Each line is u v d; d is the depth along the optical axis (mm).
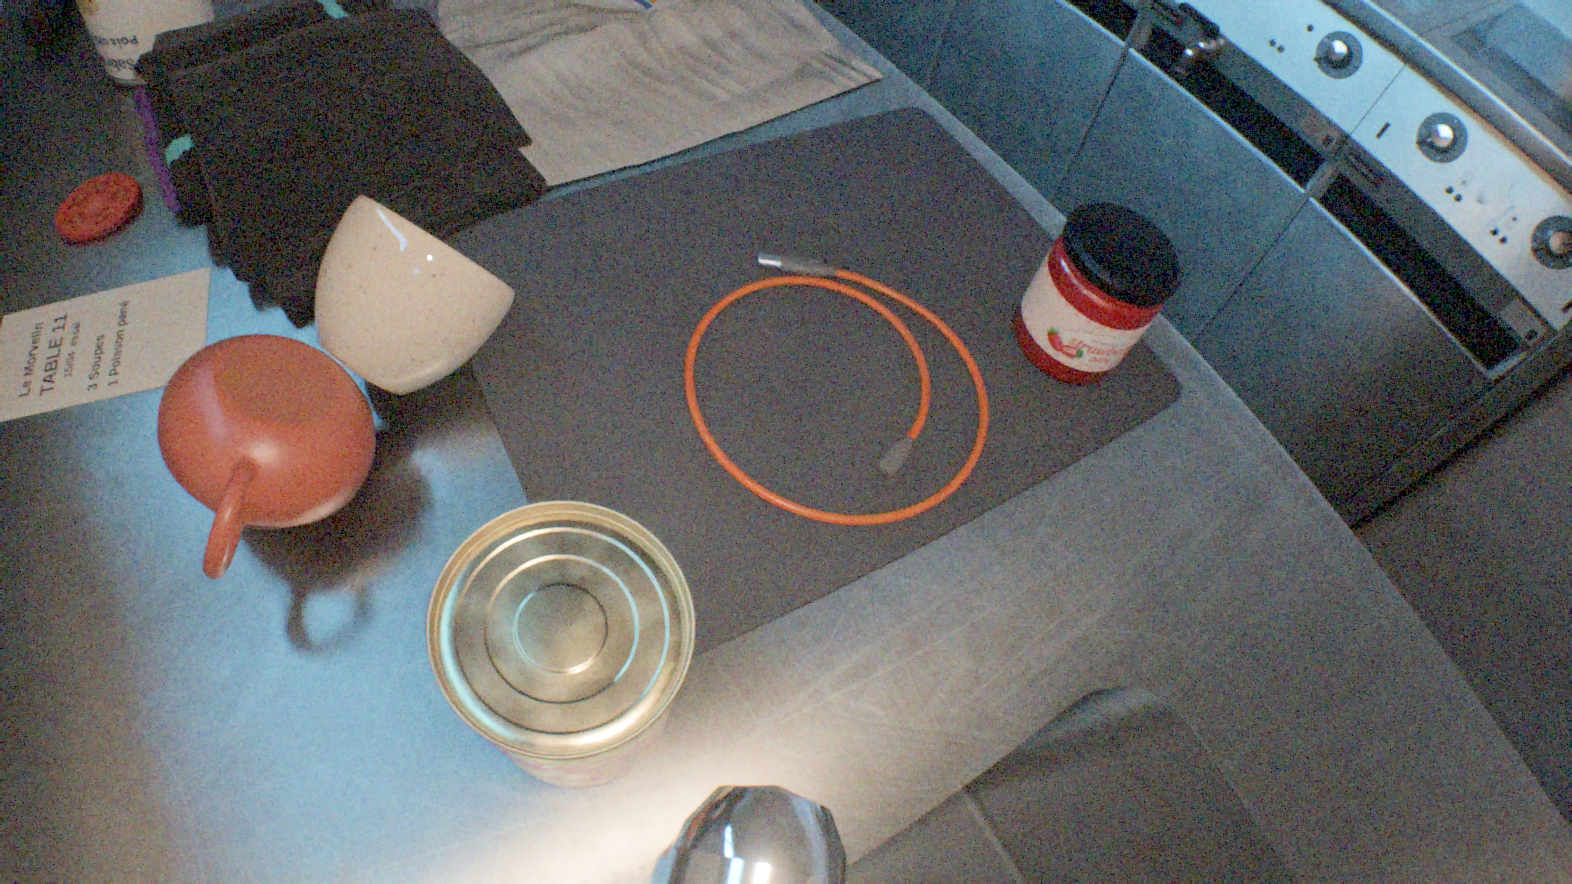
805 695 309
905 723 301
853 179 490
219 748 290
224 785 281
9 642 308
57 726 288
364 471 332
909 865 468
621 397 392
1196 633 317
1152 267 343
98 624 317
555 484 364
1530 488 776
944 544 349
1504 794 248
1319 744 279
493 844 274
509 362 404
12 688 296
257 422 296
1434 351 859
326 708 303
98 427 379
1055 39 1337
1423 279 866
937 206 478
